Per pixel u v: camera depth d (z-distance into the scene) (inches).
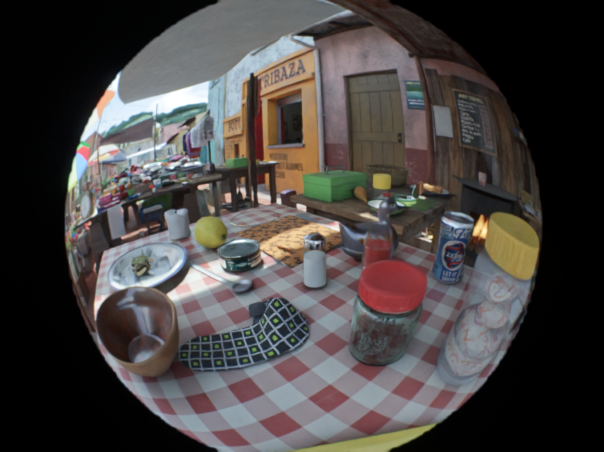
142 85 65.35
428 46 50.14
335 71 109.12
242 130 203.98
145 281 14.17
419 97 78.46
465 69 47.67
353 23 81.02
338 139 124.29
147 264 15.06
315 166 142.60
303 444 4.28
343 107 114.53
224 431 4.45
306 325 11.10
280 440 4.50
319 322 11.49
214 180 79.19
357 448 3.23
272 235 21.95
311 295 13.84
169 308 8.73
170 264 16.97
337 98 115.43
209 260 18.26
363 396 6.67
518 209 46.03
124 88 51.45
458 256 12.23
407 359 8.18
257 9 36.20
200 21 30.96
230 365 8.31
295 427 5.32
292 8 39.94
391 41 72.84
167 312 8.99
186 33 35.91
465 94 51.48
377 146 109.21
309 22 56.08
